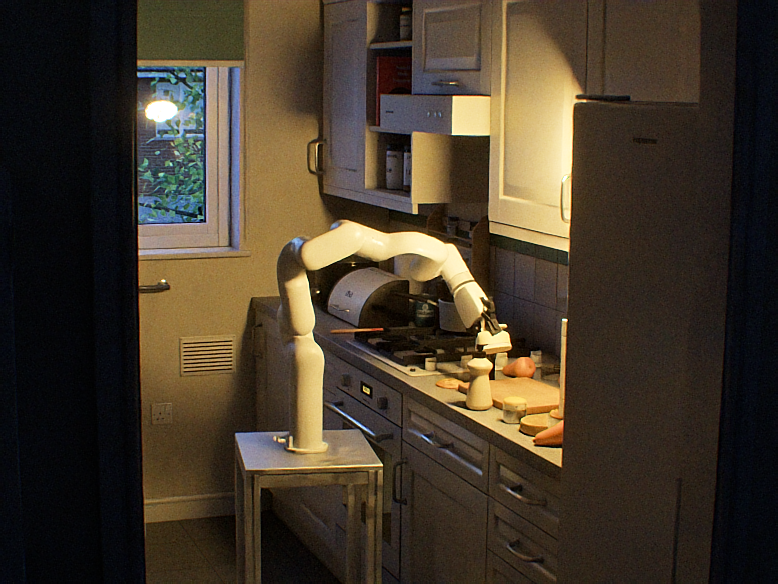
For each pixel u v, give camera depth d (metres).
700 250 2.188
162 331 5.384
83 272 1.755
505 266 4.644
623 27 3.251
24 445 1.759
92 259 1.742
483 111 3.970
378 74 4.908
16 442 1.552
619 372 2.681
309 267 3.676
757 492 2.208
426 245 3.782
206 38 5.251
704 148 2.162
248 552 3.665
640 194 2.578
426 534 3.883
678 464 2.491
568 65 3.526
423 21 4.416
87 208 1.744
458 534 3.667
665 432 2.530
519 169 3.817
